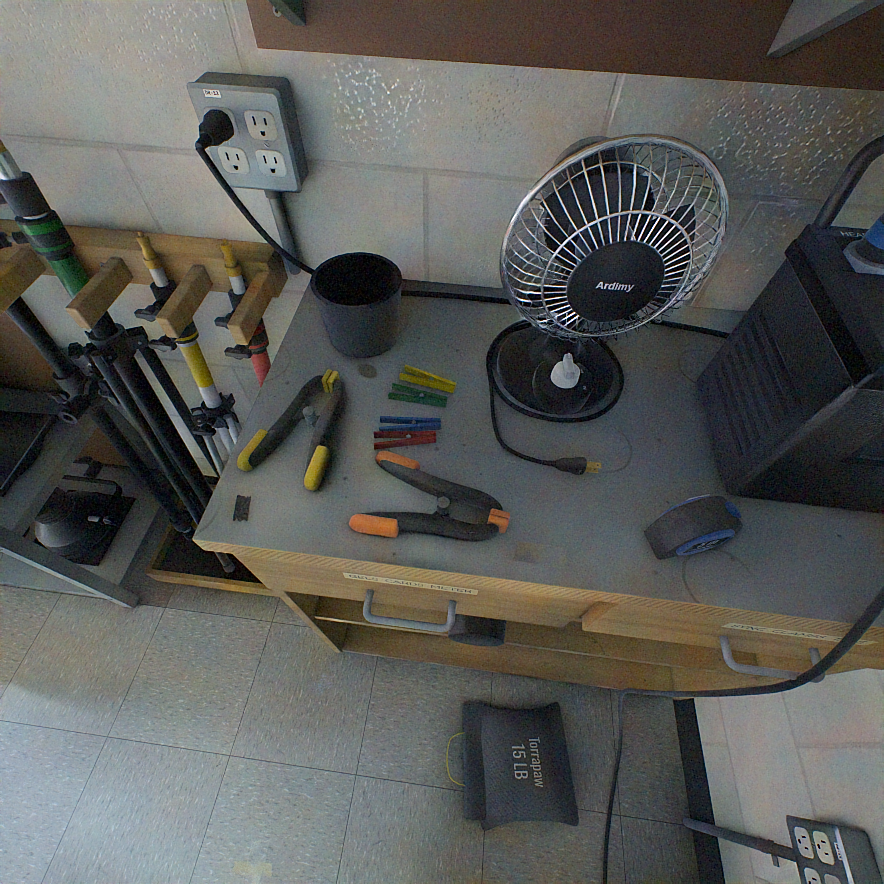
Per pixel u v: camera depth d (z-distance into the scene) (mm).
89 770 1031
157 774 1029
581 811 1007
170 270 666
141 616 1221
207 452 987
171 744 1062
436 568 435
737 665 494
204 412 832
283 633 1204
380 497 477
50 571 973
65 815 986
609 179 344
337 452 507
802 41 379
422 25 428
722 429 489
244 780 1026
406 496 478
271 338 835
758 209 547
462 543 450
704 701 1007
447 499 450
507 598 494
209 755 1051
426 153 540
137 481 1339
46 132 575
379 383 566
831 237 384
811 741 714
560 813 925
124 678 1137
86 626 1204
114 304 812
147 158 586
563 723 1101
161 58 494
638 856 967
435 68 471
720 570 439
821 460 401
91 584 1073
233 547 450
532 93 479
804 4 369
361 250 660
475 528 435
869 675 631
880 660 516
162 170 597
